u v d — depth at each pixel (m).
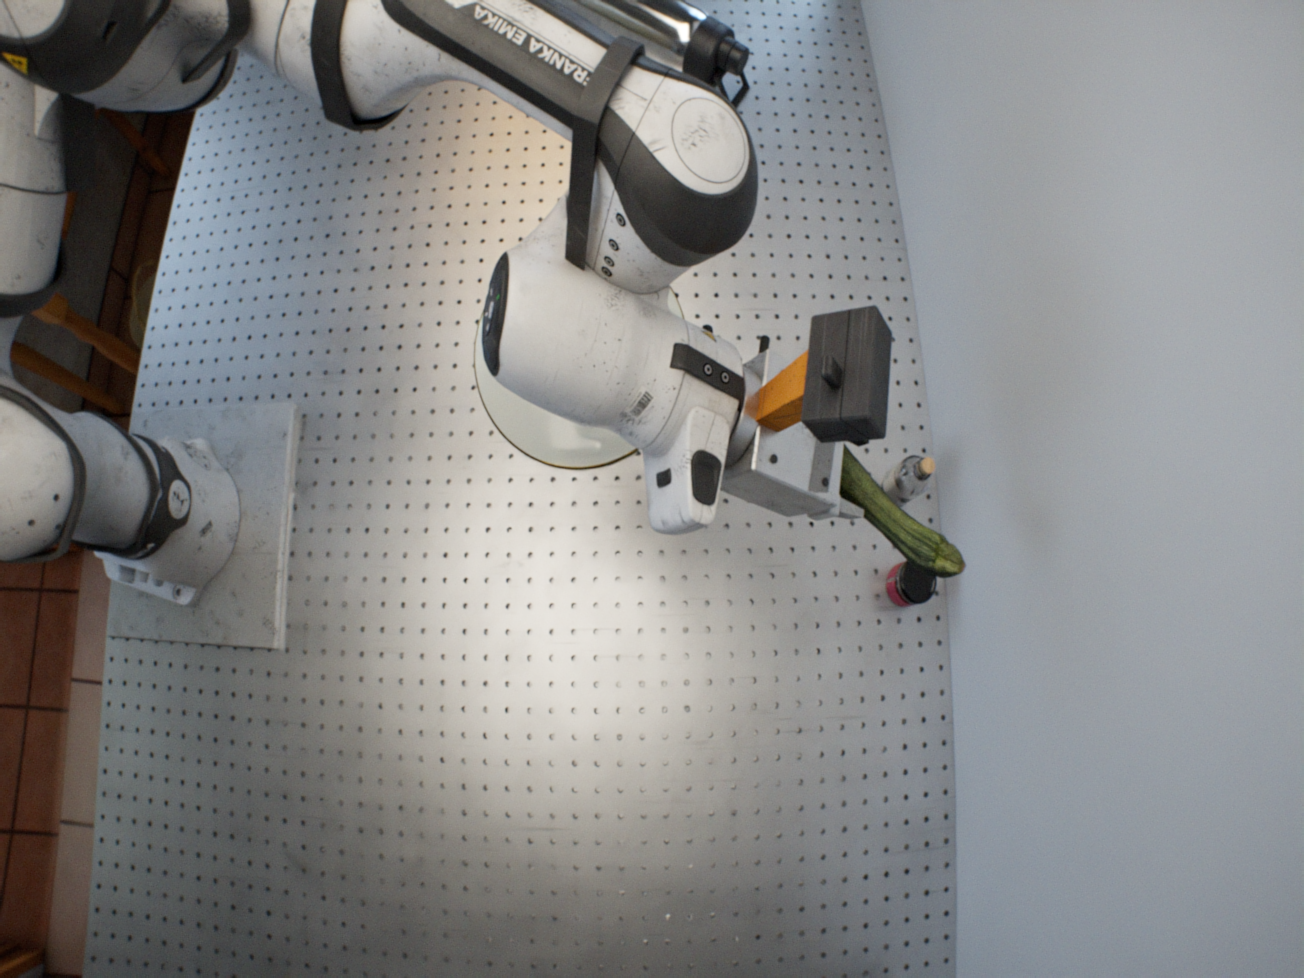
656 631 0.738
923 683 0.726
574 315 0.413
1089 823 0.454
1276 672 0.298
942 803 0.697
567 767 0.707
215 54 0.360
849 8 0.931
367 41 0.351
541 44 0.344
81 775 1.451
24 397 0.409
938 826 0.691
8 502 0.381
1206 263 0.344
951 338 0.723
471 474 0.774
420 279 0.827
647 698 0.723
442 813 0.697
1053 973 0.478
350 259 0.834
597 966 0.661
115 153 1.666
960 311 0.697
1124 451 0.432
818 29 0.920
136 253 1.774
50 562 1.570
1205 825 0.339
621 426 0.457
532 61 0.343
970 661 0.680
